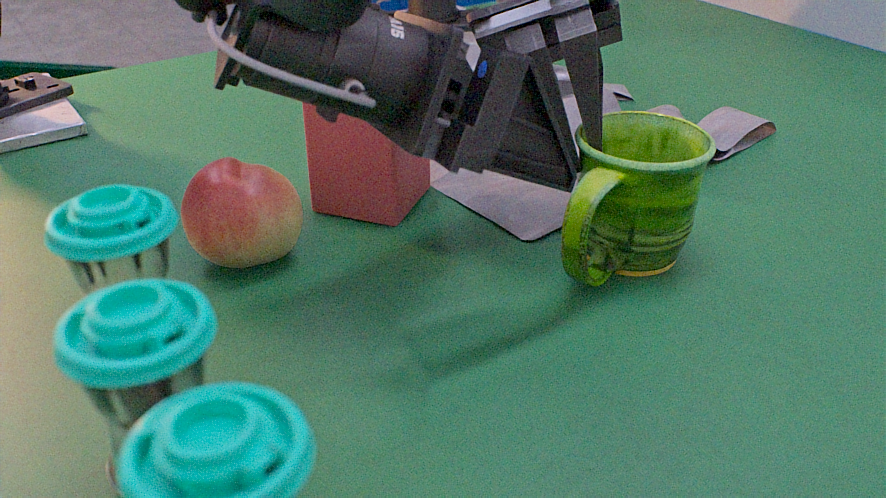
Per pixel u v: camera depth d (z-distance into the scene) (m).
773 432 0.446
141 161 0.742
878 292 0.565
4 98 0.798
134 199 0.342
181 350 0.269
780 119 0.840
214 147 0.769
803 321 0.535
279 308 0.544
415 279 0.576
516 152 0.471
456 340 0.516
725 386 0.479
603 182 0.518
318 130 0.615
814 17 1.113
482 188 0.681
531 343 0.514
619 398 0.470
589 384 0.480
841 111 0.862
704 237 0.629
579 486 0.412
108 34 3.576
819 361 0.499
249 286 0.567
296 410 0.243
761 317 0.539
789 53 1.034
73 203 0.340
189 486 0.222
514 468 0.423
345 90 0.428
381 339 0.516
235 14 0.437
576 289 0.566
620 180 0.524
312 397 0.469
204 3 0.436
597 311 0.544
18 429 0.443
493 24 0.535
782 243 0.622
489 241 0.622
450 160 0.437
